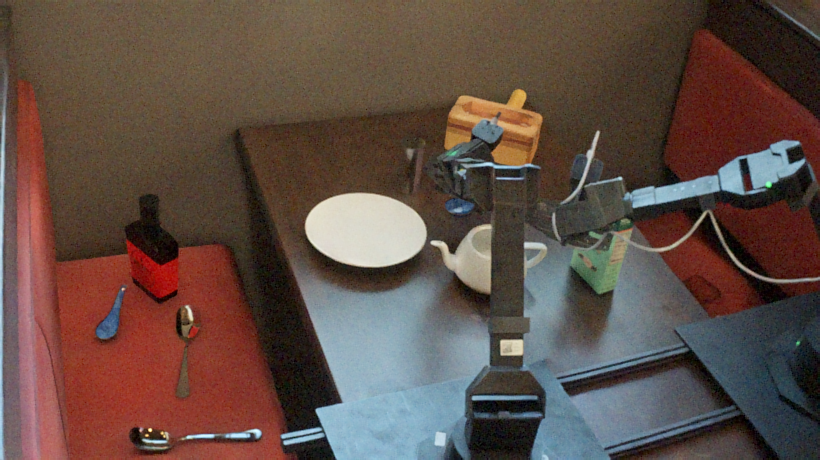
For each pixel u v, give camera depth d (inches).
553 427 52.45
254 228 88.23
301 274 65.44
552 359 58.48
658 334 60.20
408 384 56.87
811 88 71.01
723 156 82.11
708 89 83.12
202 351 75.09
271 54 78.38
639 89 88.13
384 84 82.20
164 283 78.33
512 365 46.48
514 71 84.10
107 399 70.65
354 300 63.23
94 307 79.23
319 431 52.82
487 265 61.95
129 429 68.31
